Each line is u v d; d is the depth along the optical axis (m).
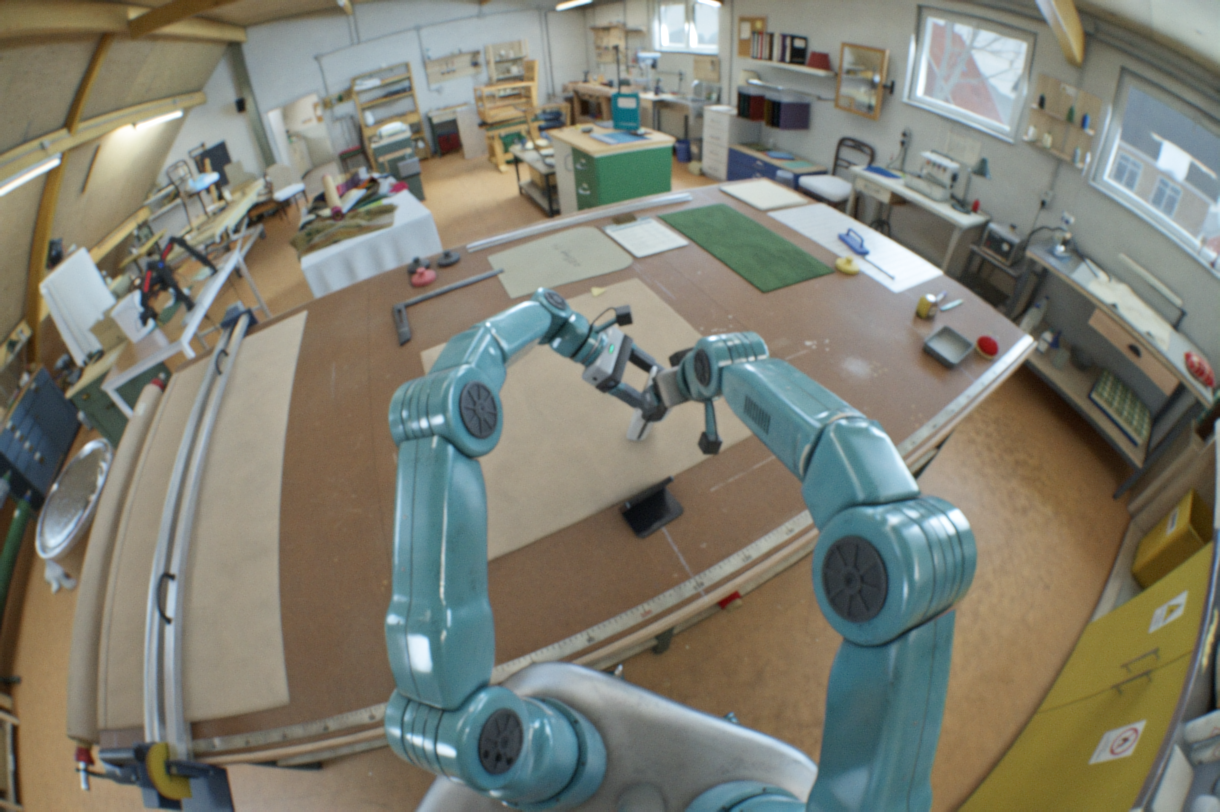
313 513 0.791
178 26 1.899
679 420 0.939
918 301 1.245
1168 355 1.001
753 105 3.520
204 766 0.356
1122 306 1.245
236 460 0.894
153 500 0.783
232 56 3.750
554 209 3.758
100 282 1.934
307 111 7.391
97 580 0.585
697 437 0.904
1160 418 1.345
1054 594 1.206
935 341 1.090
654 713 0.461
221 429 0.974
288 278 3.690
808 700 1.174
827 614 0.251
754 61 3.389
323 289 2.274
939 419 0.889
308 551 0.726
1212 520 0.690
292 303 3.282
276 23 3.865
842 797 0.196
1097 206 1.483
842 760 0.209
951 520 0.226
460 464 0.383
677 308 1.236
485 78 6.244
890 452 0.279
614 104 2.872
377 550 0.737
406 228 2.410
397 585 0.340
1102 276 1.499
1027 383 2.138
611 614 0.654
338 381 1.094
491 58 5.772
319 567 0.702
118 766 0.208
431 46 5.443
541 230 1.663
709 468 0.849
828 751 0.224
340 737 0.478
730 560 0.708
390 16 4.768
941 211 2.261
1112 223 1.422
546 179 3.497
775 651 1.320
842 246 1.512
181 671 0.483
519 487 0.836
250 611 0.615
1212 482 0.725
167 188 4.243
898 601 0.198
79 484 0.790
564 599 0.675
